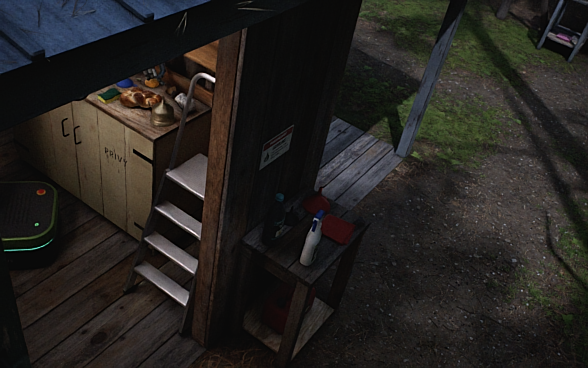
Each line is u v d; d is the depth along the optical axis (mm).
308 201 2869
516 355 3332
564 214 4441
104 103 2985
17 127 3594
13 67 820
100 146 3149
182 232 3572
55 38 889
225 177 2251
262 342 3053
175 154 2819
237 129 2105
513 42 6864
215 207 2379
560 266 3981
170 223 3394
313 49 2295
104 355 2891
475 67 6162
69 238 3425
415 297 3535
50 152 3505
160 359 2927
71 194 3704
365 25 6501
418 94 4294
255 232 2688
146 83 3162
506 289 3722
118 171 3166
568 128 5495
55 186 3733
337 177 4312
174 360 2936
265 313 3060
